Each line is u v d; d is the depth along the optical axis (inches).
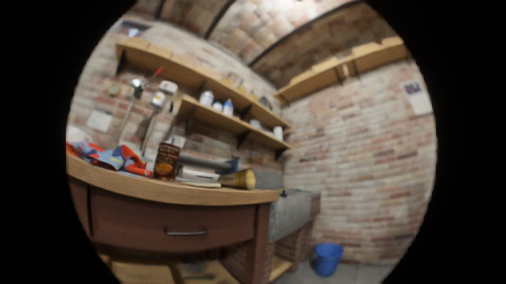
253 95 46.53
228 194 12.65
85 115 9.51
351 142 38.09
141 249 5.69
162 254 18.86
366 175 30.39
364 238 22.39
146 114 24.64
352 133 38.18
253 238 15.51
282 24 34.25
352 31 25.10
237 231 13.45
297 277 23.50
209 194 11.17
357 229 26.30
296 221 25.74
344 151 39.87
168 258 19.54
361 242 22.58
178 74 28.73
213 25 33.88
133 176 6.77
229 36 43.19
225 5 24.45
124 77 18.58
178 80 31.24
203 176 17.65
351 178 35.08
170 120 29.81
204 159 20.15
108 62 12.45
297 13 26.98
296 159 58.06
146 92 24.67
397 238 11.25
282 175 60.53
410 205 11.95
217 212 12.37
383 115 27.08
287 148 58.26
